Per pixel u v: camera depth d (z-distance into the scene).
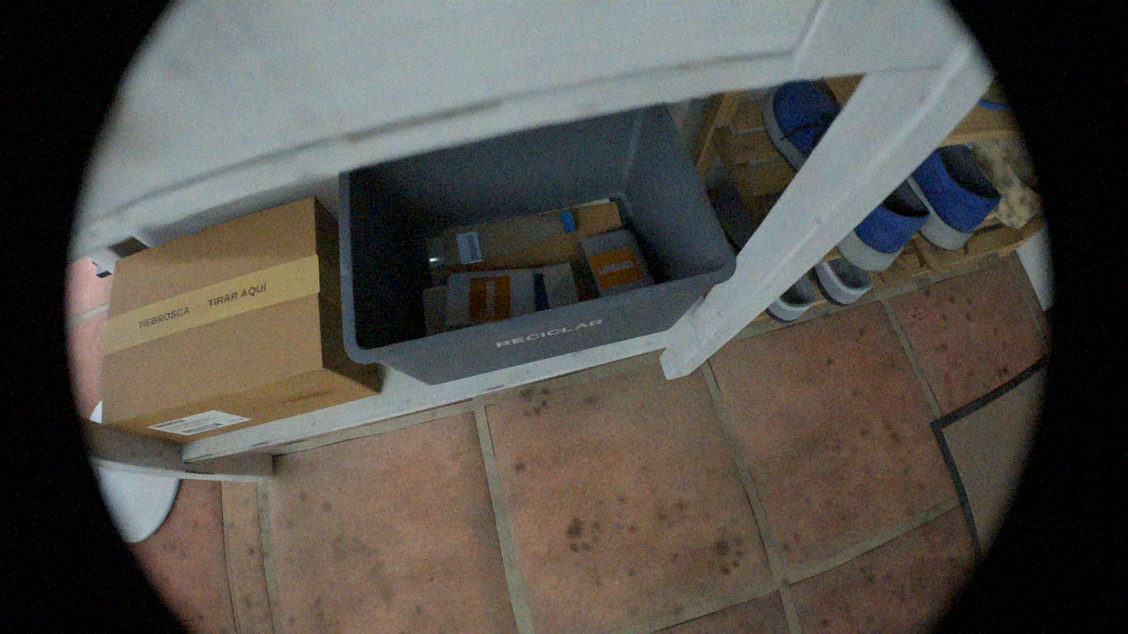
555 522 0.690
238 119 0.117
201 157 0.124
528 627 0.633
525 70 0.131
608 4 0.116
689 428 0.742
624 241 0.576
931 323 0.802
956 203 0.465
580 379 0.779
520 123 0.153
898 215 0.427
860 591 0.631
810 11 0.131
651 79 0.148
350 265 0.411
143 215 0.137
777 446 0.726
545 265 0.593
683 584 0.651
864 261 0.492
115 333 0.436
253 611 0.633
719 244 0.412
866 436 0.726
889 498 0.685
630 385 0.772
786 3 0.127
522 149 0.532
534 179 0.587
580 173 0.598
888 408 0.743
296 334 0.434
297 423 0.541
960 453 0.698
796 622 0.621
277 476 0.719
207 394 0.410
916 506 0.676
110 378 0.417
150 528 0.662
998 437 0.703
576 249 0.582
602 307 0.390
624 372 0.782
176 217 0.144
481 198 0.596
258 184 0.144
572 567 0.664
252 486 0.712
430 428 0.750
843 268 0.735
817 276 0.732
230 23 0.091
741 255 0.413
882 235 0.454
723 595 0.643
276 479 0.717
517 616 0.639
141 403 0.406
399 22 0.106
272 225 0.485
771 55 0.151
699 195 0.433
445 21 0.109
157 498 0.680
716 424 0.744
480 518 0.694
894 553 0.650
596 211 0.624
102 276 0.776
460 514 0.697
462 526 0.690
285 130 0.126
